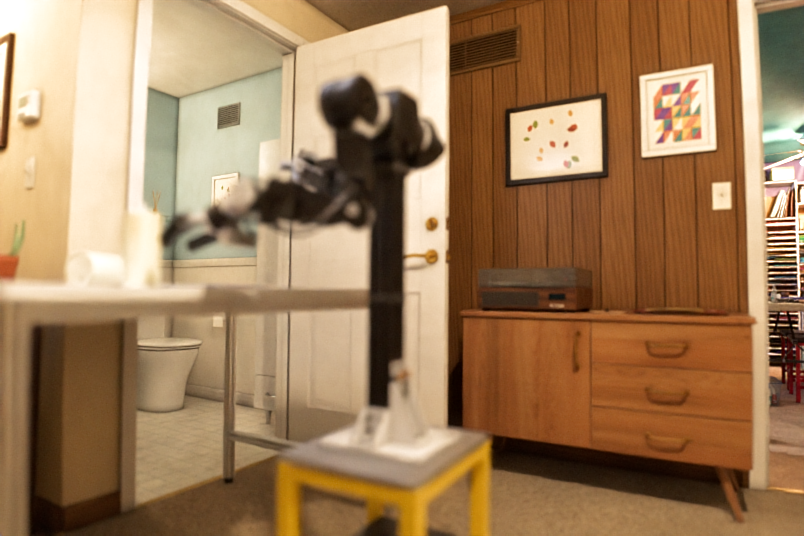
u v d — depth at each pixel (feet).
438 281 7.196
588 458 7.865
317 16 9.165
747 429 5.624
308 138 8.427
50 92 5.891
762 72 11.403
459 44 9.348
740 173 7.038
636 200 7.722
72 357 5.515
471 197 9.105
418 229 7.383
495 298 7.271
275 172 10.036
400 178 3.745
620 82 7.906
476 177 9.073
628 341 6.309
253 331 11.687
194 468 7.495
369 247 3.716
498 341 7.163
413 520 2.895
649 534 5.507
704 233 7.239
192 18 9.452
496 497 6.571
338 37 8.232
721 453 5.741
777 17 9.063
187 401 12.026
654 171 7.610
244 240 3.351
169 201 13.214
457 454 3.420
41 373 5.694
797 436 9.232
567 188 8.258
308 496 6.549
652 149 7.598
